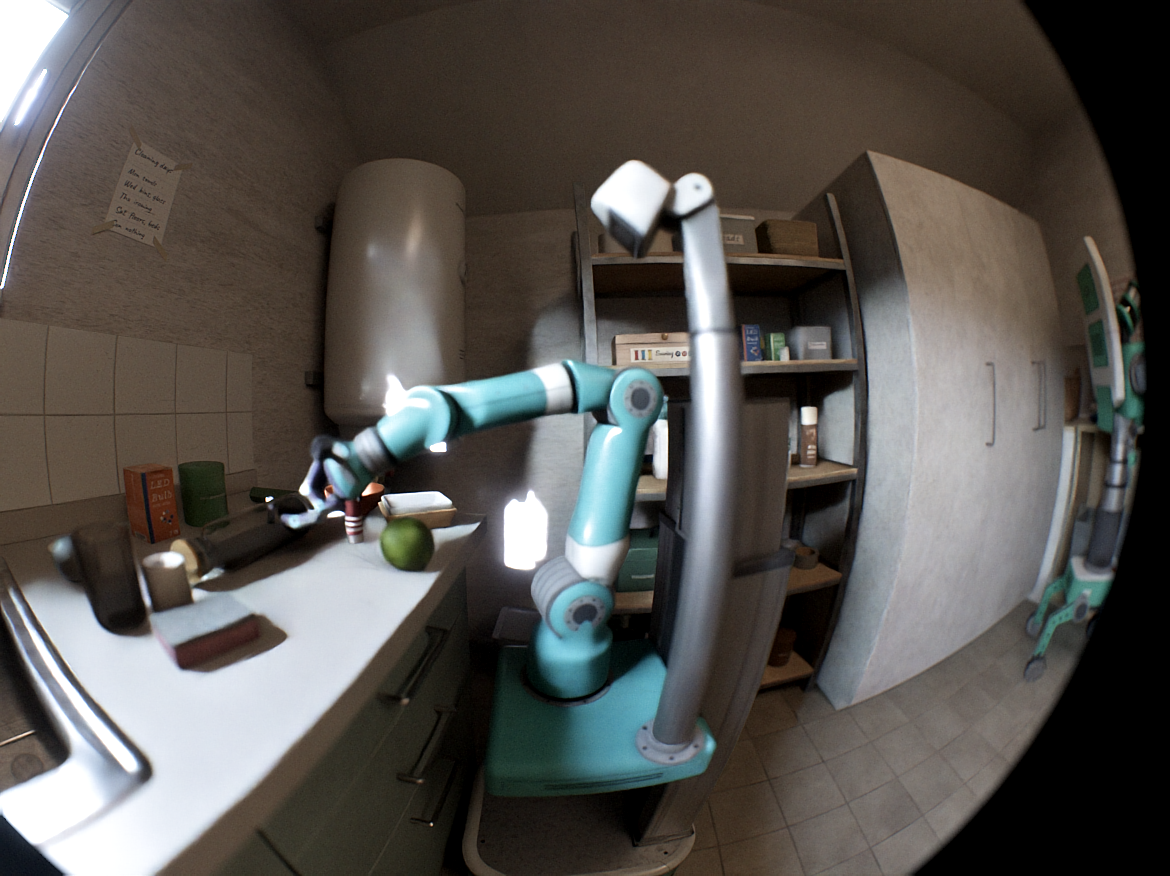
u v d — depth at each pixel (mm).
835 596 784
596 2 823
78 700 93
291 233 1011
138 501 413
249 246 846
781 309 1234
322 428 1172
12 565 186
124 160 444
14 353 278
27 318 303
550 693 424
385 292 975
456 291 1107
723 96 972
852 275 827
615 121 1142
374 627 317
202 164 649
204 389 711
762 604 343
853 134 879
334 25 899
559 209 1445
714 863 257
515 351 1455
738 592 348
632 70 987
